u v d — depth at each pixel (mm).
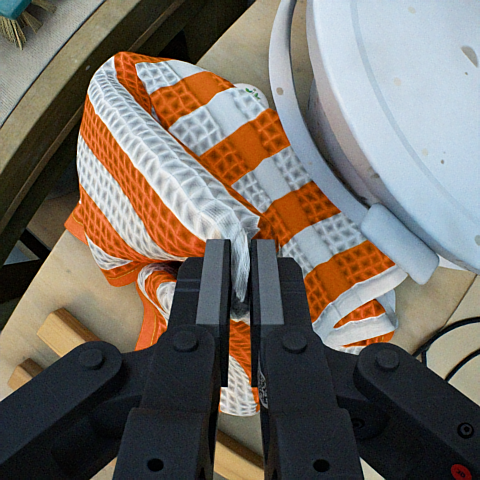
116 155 184
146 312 274
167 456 55
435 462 62
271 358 79
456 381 284
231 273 115
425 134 126
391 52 125
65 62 323
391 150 125
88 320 276
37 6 319
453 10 126
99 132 202
